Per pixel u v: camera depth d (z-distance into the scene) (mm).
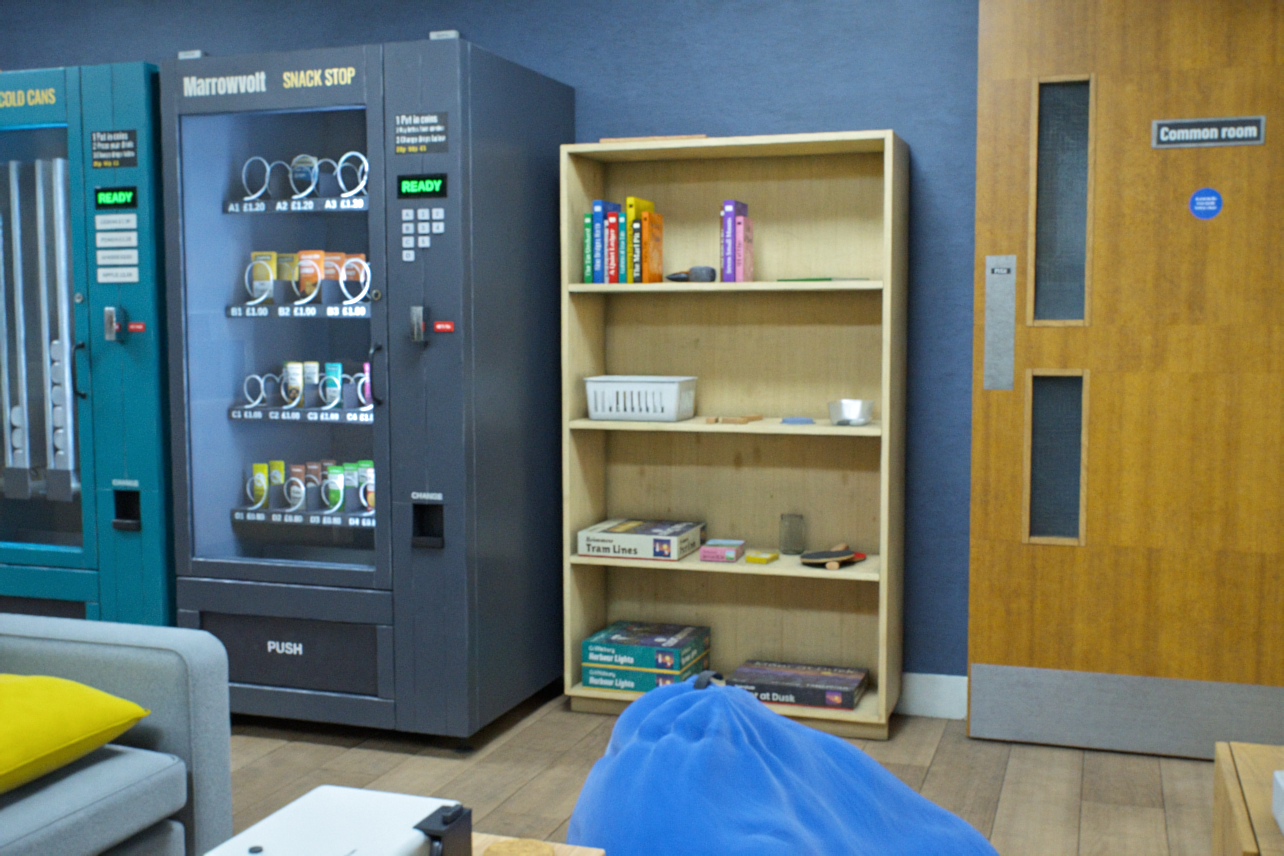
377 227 3459
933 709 3904
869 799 2453
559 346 4014
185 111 3614
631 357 4108
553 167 3938
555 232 3964
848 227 3868
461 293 3400
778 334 3957
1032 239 3530
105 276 3733
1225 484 3431
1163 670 3515
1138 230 3449
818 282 3602
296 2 4393
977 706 3673
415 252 3431
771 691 3762
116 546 3800
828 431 3625
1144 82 3416
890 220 3529
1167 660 3510
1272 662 3430
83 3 4656
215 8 4491
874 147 3722
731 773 2277
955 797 3250
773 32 3908
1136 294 3462
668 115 4028
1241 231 3373
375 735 3746
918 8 3774
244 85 3550
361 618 3567
